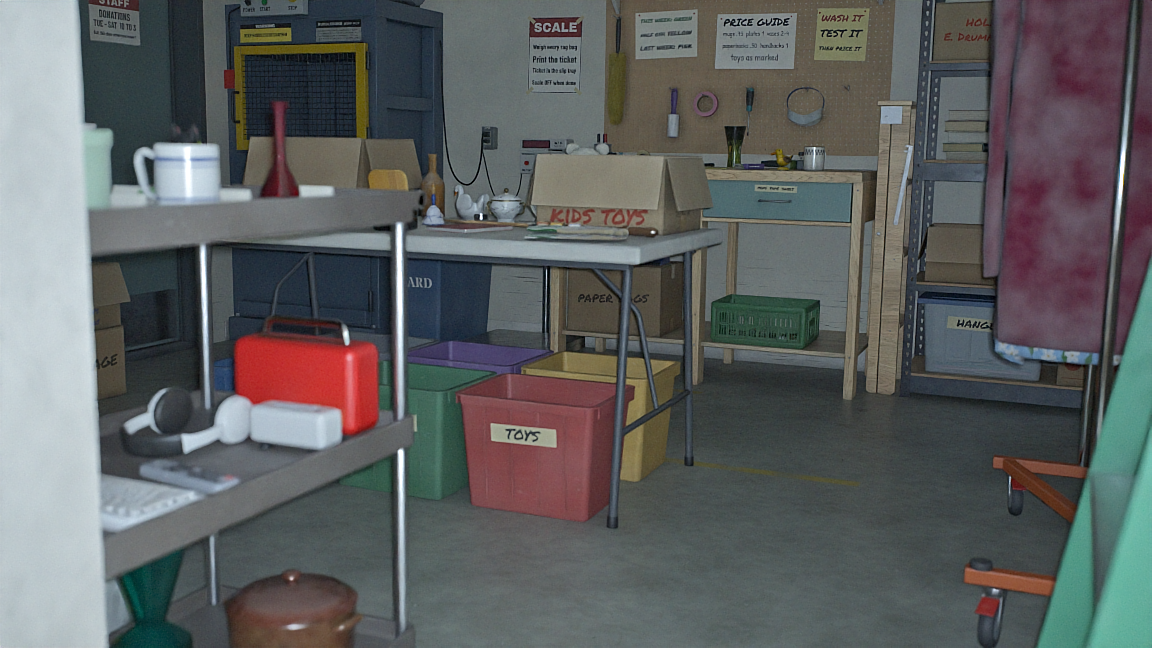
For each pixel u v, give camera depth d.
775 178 4.526
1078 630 1.441
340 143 3.540
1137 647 0.954
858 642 2.307
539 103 5.615
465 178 5.833
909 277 4.553
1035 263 2.269
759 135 5.158
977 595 2.560
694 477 3.450
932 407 4.440
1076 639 1.444
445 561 2.725
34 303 1.091
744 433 3.993
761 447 3.808
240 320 5.683
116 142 5.185
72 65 1.113
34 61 1.072
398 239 1.829
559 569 2.683
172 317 5.590
